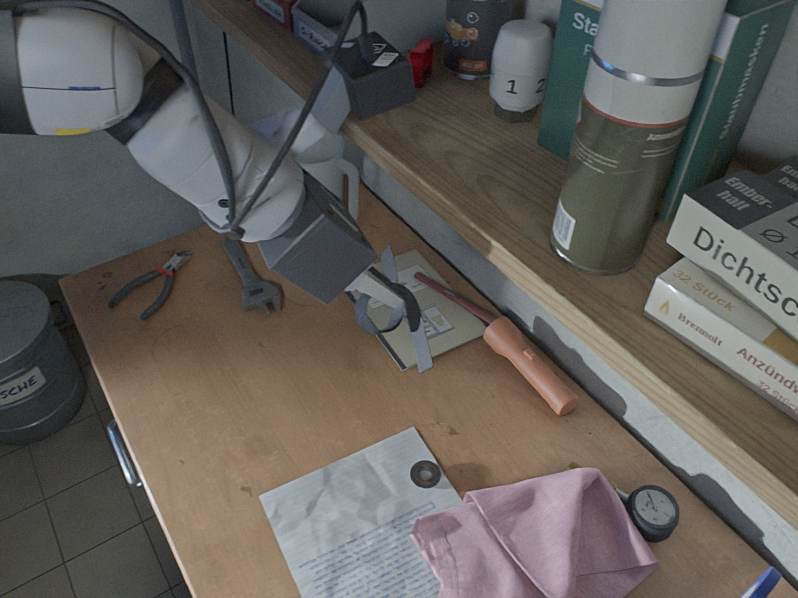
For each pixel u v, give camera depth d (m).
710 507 0.770
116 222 1.970
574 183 0.421
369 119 0.601
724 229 0.378
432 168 0.544
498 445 0.813
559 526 0.710
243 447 0.807
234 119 0.454
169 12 1.687
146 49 0.428
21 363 1.601
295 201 0.486
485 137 0.580
